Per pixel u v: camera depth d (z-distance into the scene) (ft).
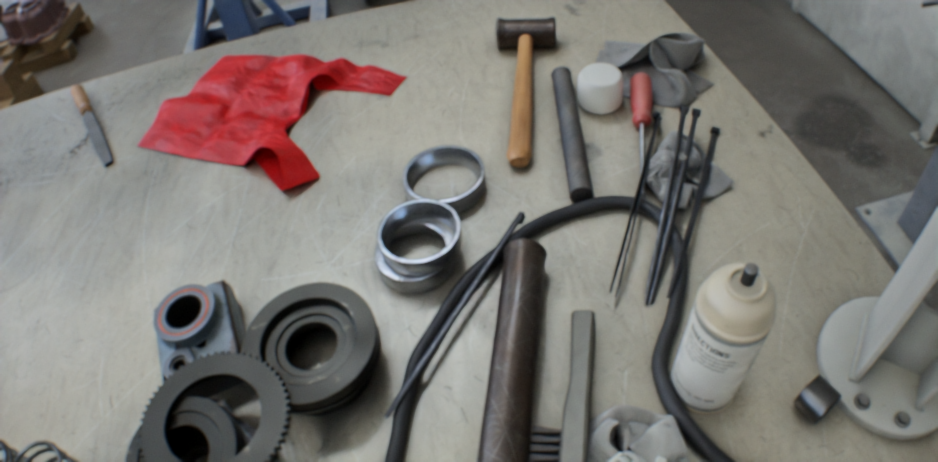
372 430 1.791
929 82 6.265
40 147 3.022
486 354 1.957
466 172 2.569
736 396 1.774
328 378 1.738
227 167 2.721
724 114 2.730
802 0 8.365
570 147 2.491
